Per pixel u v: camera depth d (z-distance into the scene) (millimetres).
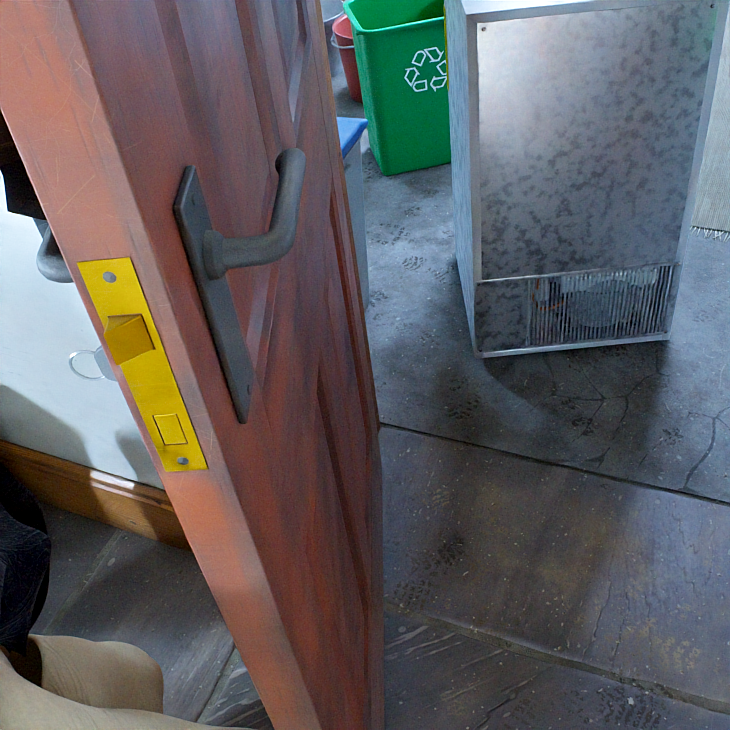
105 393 1438
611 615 1495
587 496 1695
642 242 1781
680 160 1644
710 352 1954
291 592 640
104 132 332
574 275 1836
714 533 1594
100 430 1540
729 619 1460
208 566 551
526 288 1858
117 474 1638
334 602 919
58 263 447
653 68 1510
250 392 520
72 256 375
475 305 1891
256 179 651
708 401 1843
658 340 2004
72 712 555
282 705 701
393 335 2127
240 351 506
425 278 2285
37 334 1396
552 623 1498
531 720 1374
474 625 1514
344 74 3320
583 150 1625
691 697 1370
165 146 400
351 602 1081
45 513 1823
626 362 1962
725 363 1922
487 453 1810
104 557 1720
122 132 341
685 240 1780
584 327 1943
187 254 422
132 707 785
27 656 796
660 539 1600
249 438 536
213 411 453
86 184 349
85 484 1684
